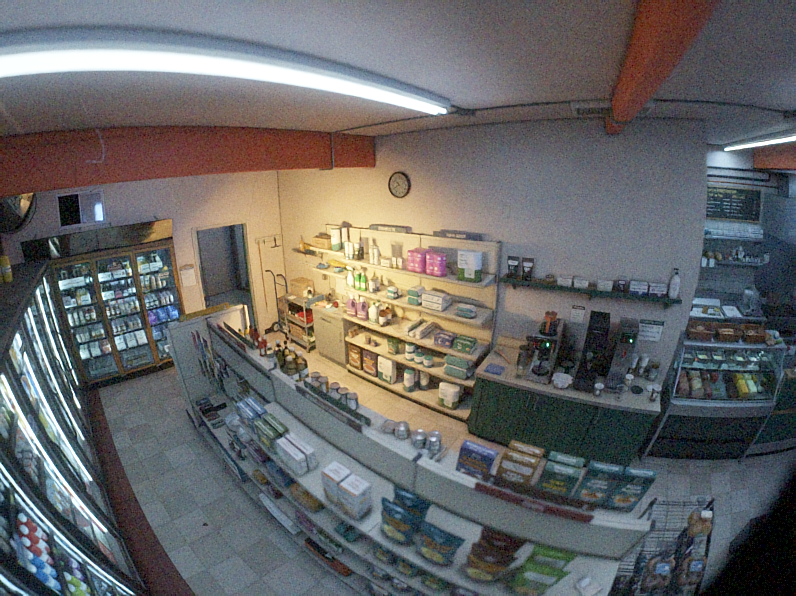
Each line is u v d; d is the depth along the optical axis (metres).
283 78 1.114
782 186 1.253
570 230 2.398
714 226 2.419
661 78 0.633
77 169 1.545
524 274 2.656
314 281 5.068
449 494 1.056
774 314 1.187
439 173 3.296
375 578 0.985
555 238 2.507
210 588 0.987
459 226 3.208
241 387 1.949
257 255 5.216
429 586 0.755
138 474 1.984
